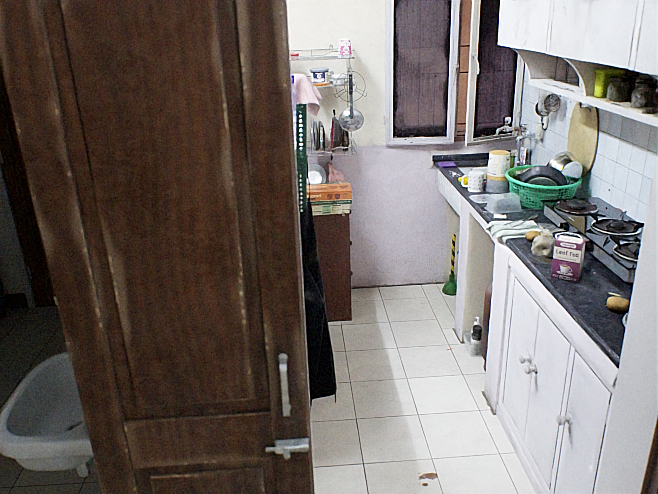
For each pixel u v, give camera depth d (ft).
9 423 5.288
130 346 3.739
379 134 12.211
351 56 11.068
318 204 11.241
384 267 13.356
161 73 3.140
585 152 9.442
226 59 3.155
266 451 4.065
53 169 3.268
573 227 8.008
